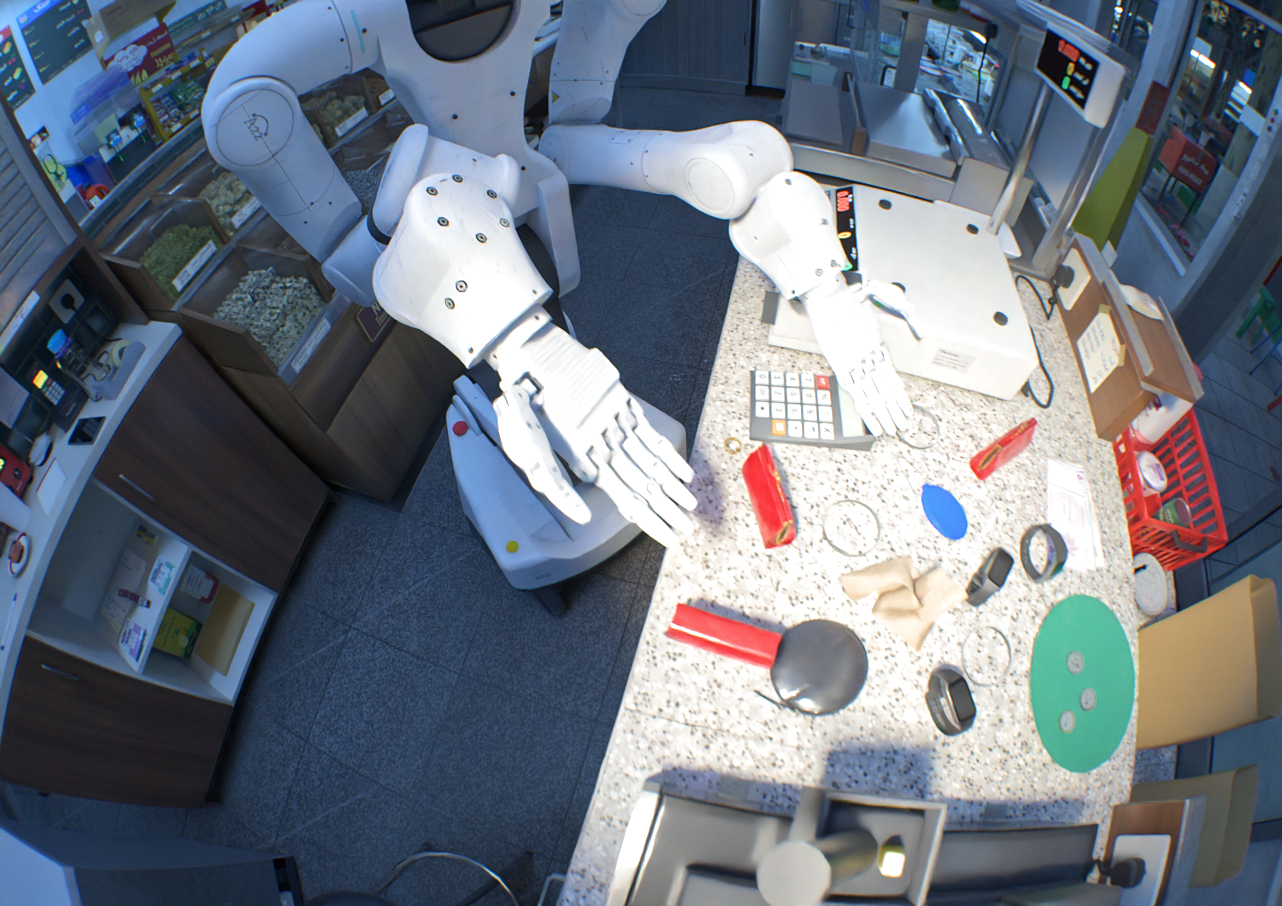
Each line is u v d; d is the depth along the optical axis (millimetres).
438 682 1306
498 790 1145
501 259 304
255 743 1184
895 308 516
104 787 632
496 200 316
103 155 1598
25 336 629
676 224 2303
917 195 862
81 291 773
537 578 1162
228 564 1138
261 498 1243
